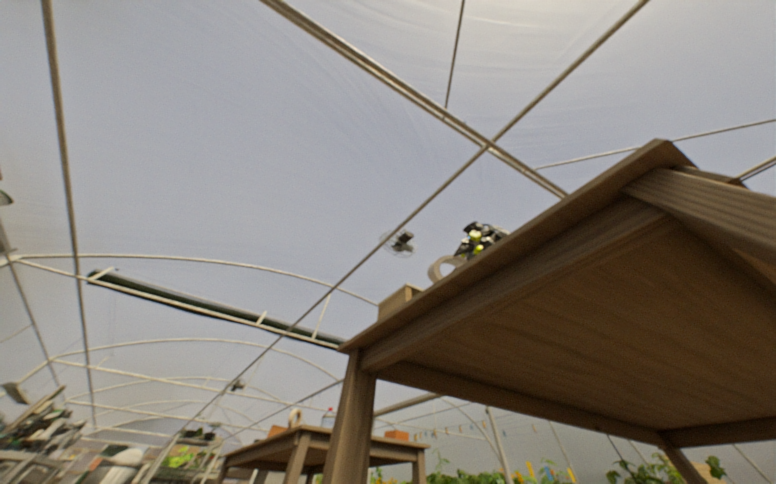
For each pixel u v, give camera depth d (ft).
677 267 1.381
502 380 2.572
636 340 1.931
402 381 2.167
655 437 3.513
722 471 6.085
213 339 16.339
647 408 3.004
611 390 2.652
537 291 1.240
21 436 8.967
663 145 0.946
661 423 3.404
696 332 1.823
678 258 1.335
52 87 4.149
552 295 1.589
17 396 9.229
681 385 2.494
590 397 2.818
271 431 5.632
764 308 1.602
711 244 1.168
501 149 4.472
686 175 0.886
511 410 2.572
